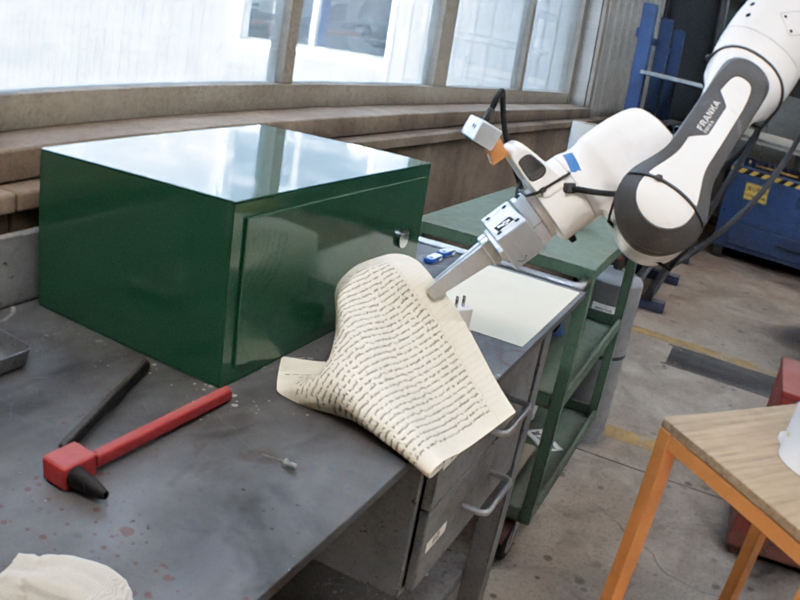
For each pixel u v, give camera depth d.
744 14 0.826
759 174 5.737
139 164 0.906
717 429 1.130
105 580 0.491
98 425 0.753
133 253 0.887
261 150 1.104
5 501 0.607
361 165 1.104
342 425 0.843
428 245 1.754
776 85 0.793
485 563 1.616
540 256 1.722
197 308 0.859
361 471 0.761
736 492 0.993
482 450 1.248
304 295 0.977
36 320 0.958
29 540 0.568
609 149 0.844
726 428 1.138
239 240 0.824
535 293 1.401
